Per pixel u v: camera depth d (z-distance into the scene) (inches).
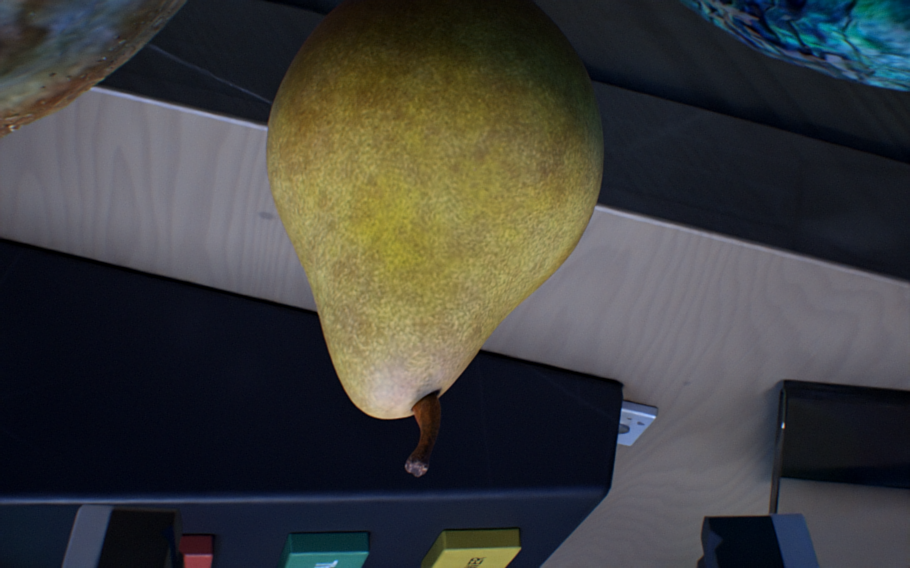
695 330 19.65
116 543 9.16
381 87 12.80
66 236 20.08
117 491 19.38
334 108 12.95
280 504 19.85
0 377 19.64
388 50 12.92
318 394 20.37
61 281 20.29
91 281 20.37
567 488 20.54
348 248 12.95
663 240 17.82
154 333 20.26
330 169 12.98
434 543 21.89
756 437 22.27
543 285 19.23
